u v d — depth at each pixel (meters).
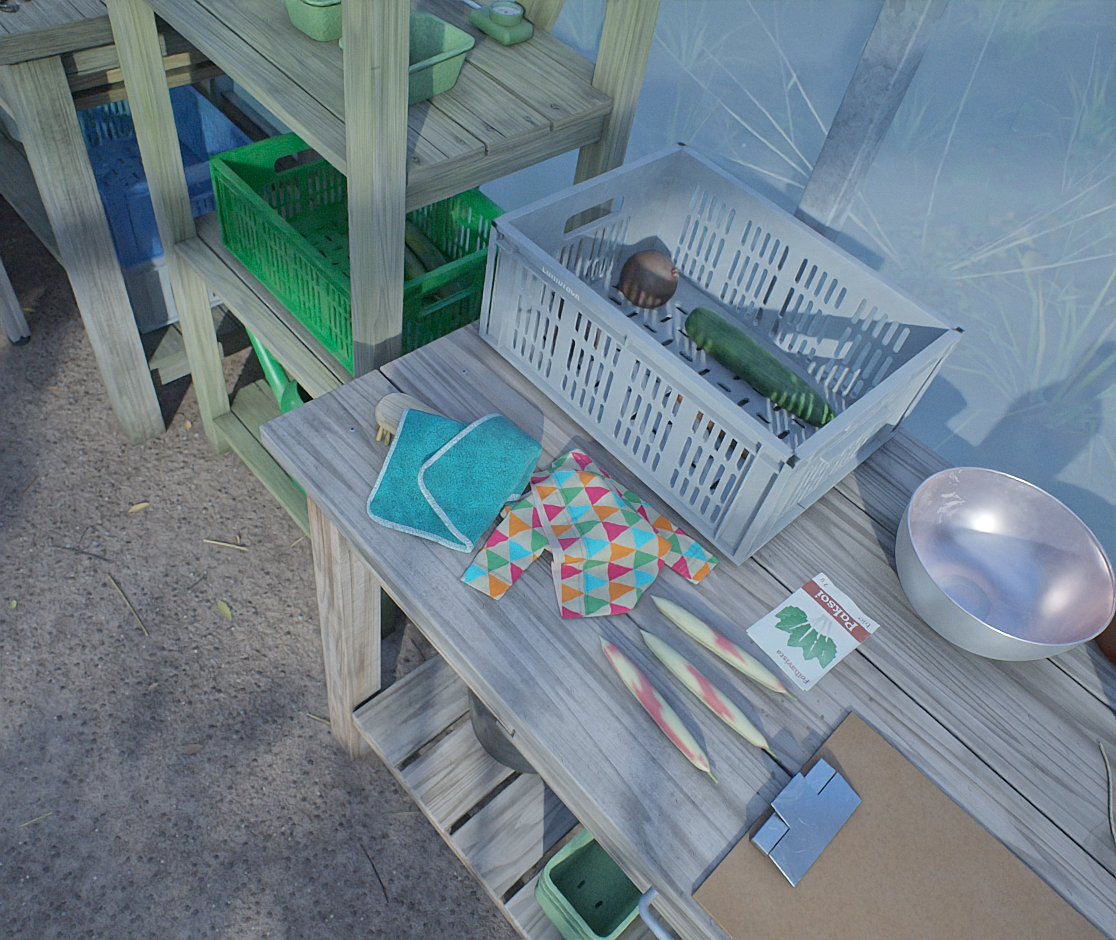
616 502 0.872
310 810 1.432
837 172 1.066
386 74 0.814
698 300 1.120
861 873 0.703
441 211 1.446
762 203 1.000
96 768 1.423
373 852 1.405
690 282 1.138
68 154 1.348
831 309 0.998
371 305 1.013
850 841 0.718
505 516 0.868
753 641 0.829
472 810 1.469
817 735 0.777
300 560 1.721
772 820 0.710
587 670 0.784
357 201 0.926
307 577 1.700
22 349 1.956
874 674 0.826
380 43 0.788
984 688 0.834
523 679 0.769
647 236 1.127
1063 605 0.871
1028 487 0.893
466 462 0.861
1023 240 2.414
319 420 0.920
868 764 0.763
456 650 0.780
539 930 1.173
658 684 0.786
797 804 0.718
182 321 1.591
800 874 0.692
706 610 0.843
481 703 1.170
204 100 1.746
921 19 0.917
